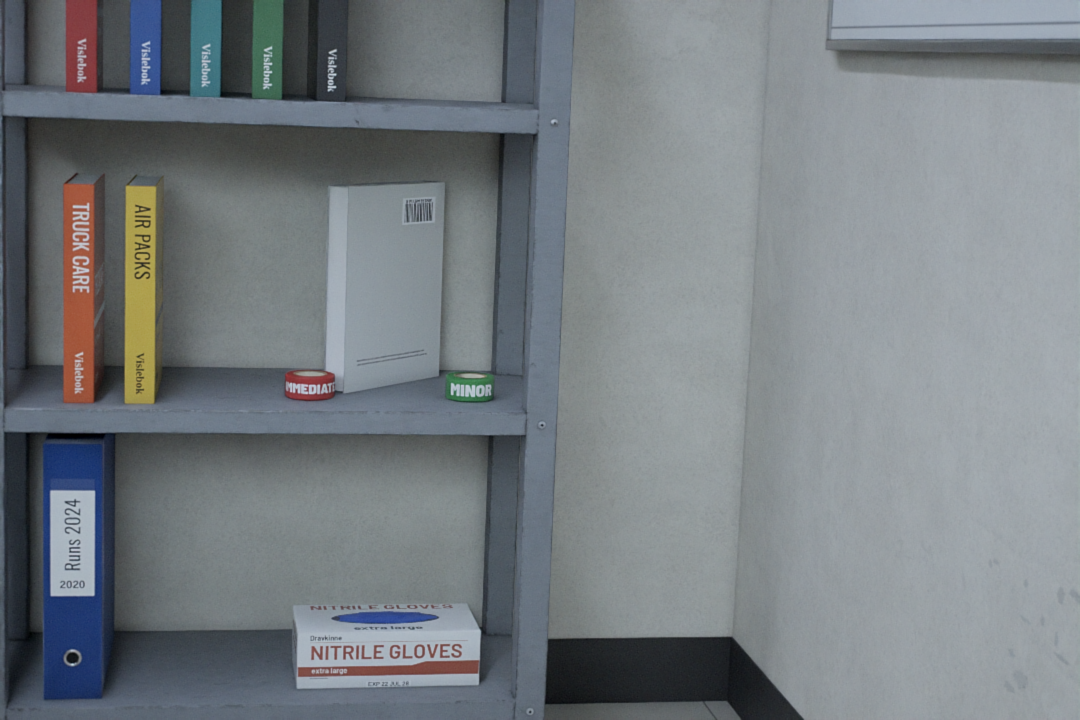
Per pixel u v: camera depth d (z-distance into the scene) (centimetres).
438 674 249.4
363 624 249.9
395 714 243.3
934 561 204.8
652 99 267.6
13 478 257.7
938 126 205.2
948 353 201.6
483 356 269.8
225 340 263.3
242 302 262.8
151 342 233.7
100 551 236.4
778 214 262.8
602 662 280.3
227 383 251.3
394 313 253.6
